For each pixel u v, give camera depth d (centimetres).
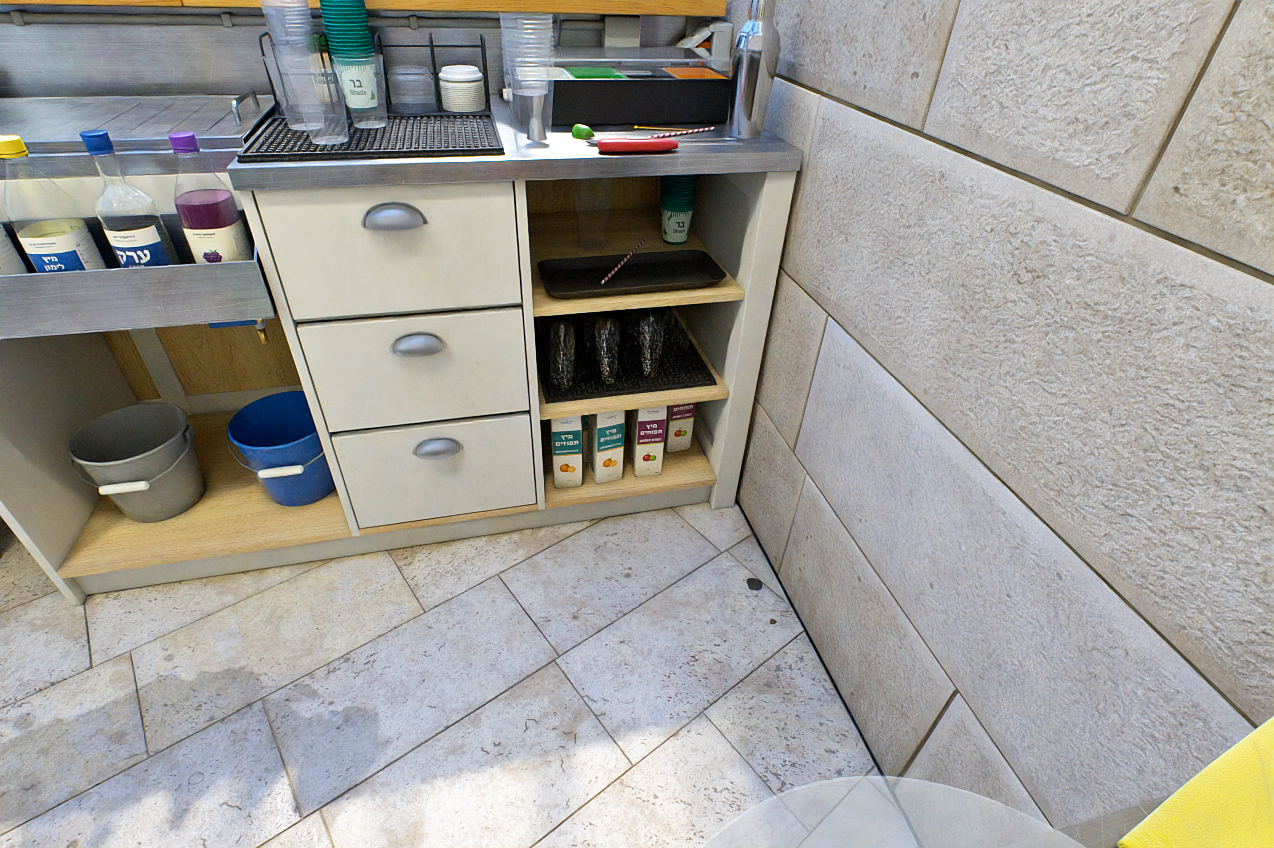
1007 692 82.3
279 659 127.8
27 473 124.7
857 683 119.0
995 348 77.6
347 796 108.0
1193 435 56.6
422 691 123.6
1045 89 66.9
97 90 126.0
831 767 114.9
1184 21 53.4
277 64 121.6
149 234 97.8
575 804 108.4
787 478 138.2
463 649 131.2
